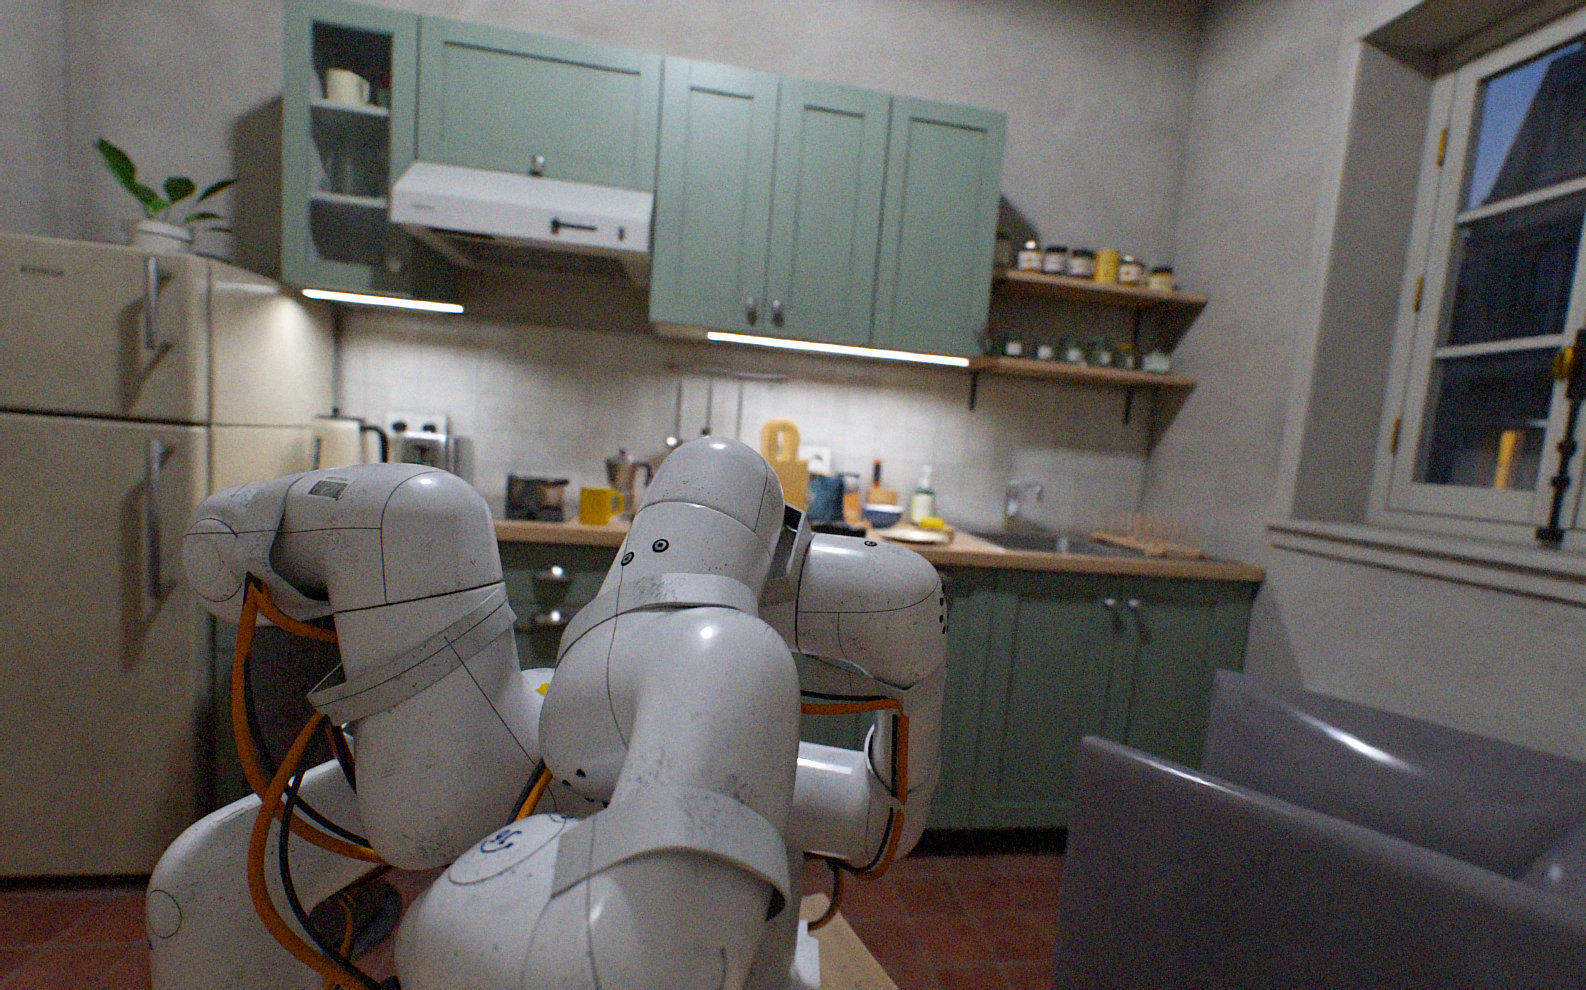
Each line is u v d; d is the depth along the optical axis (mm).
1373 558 1699
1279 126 2087
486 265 2169
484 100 1836
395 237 1830
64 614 1539
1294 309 1991
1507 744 1242
